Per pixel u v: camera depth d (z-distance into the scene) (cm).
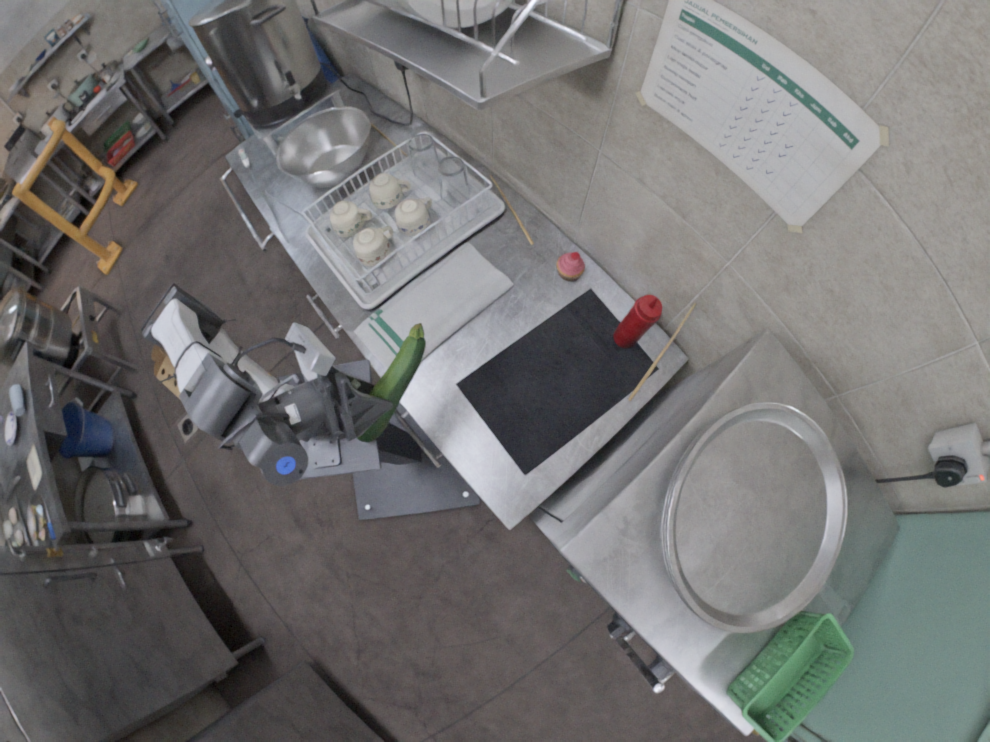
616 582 44.1
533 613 151.0
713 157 45.9
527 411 84.1
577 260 85.6
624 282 89.1
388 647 146.7
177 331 42.9
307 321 180.6
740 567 42.4
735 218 50.7
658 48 38.0
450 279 90.7
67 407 124.2
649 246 72.8
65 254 201.7
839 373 50.3
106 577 82.8
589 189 74.9
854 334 43.5
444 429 83.6
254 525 158.1
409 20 47.2
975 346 24.6
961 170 16.5
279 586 151.8
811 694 34.0
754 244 50.9
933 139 17.6
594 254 91.0
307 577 153.4
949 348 28.7
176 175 211.0
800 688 36.5
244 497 161.0
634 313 72.7
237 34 56.4
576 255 84.3
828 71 23.2
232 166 103.3
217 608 147.4
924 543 38.4
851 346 45.2
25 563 51.0
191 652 96.3
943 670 18.9
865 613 40.6
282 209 97.6
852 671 33.8
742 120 37.5
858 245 35.0
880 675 28.5
